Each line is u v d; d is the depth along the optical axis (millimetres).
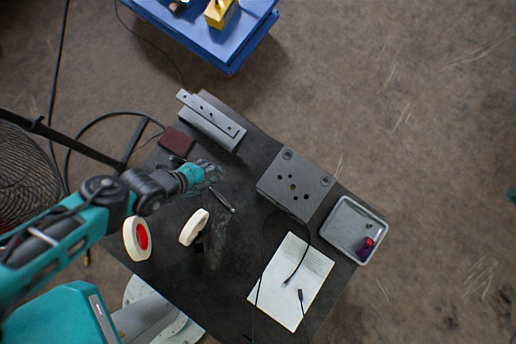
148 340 1119
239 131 990
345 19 1916
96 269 1655
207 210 959
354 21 1913
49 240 421
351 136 1780
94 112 1816
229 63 1583
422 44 1882
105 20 1925
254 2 1601
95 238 488
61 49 1883
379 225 942
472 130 1781
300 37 1895
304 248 935
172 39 1899
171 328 1466
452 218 1691
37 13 1929
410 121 1793
